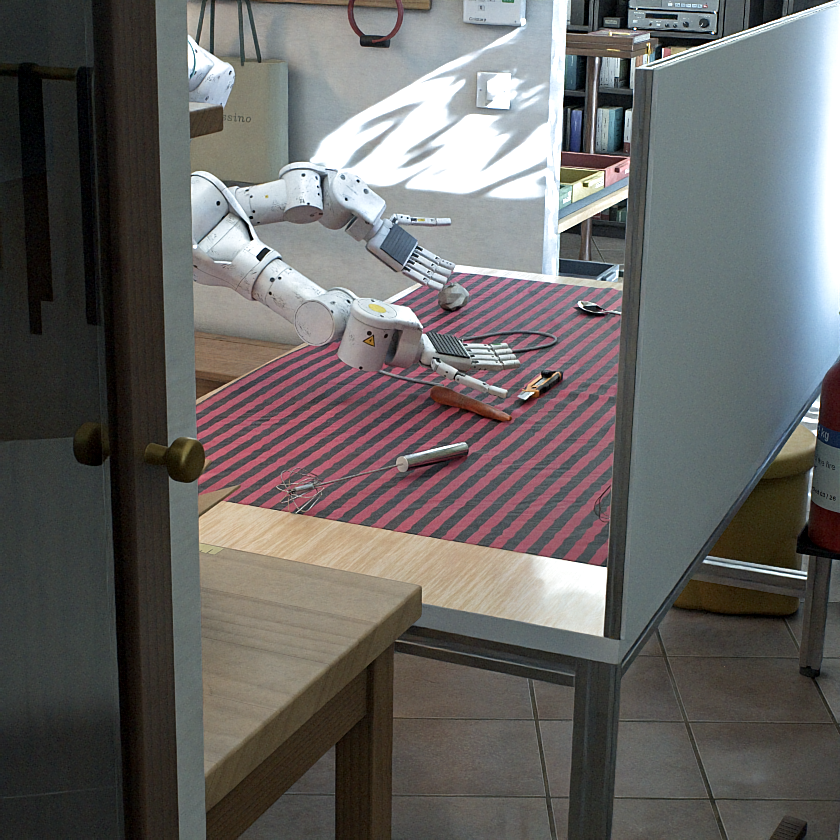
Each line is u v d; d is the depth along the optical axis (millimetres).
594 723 2016
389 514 2316
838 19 2705
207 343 4472
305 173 3268
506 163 4115
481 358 2818
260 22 4280
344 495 2383
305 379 2921
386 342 2732
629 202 1804
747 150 2204
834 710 3535
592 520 2308
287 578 1911
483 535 2249
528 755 3333
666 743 3388
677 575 2188
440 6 4074
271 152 4245
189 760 1233
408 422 2703
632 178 1795
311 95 4278
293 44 4259
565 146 8137
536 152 4076
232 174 4302
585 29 7856
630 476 1890
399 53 4150
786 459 3854
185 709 1217
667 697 3578
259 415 2724
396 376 2933
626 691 3601
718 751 3361
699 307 2070
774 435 2711
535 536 2249
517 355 3090
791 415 2835
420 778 3241
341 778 1922
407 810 3129
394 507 2342
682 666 3720
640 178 1792
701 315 2086
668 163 1840
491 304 3451
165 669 882
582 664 1990
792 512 3930
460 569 2140
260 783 1665
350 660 1747
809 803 3178
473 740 3386
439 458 2492
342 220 3316
